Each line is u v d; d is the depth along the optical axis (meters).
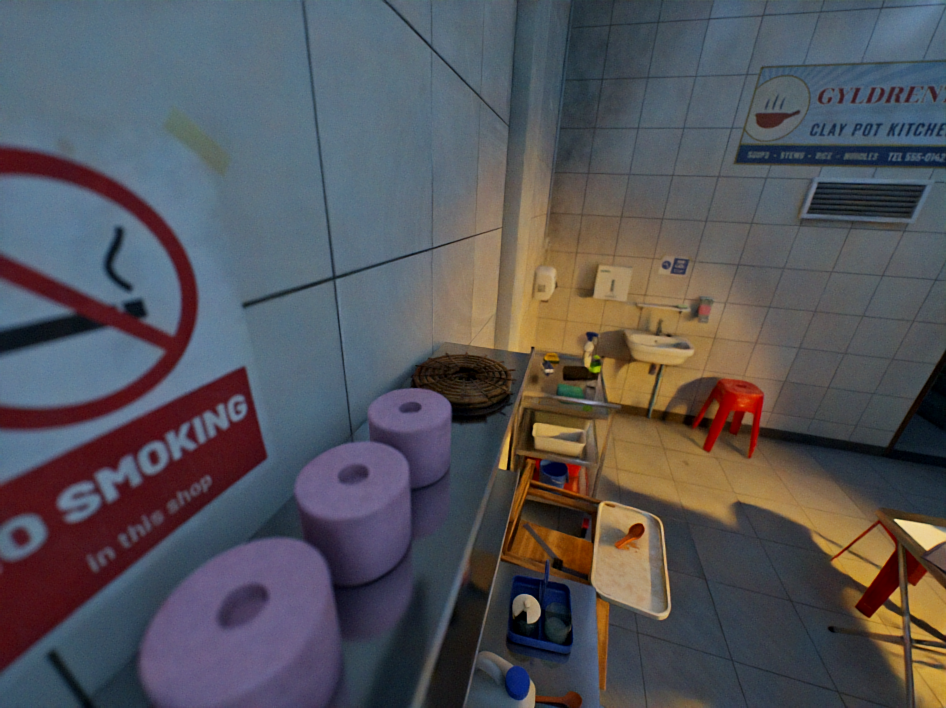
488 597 0.607
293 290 0.362
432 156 0.631
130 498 0.241
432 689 0.501
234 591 0.220
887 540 2.285
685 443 3.136
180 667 0.183
